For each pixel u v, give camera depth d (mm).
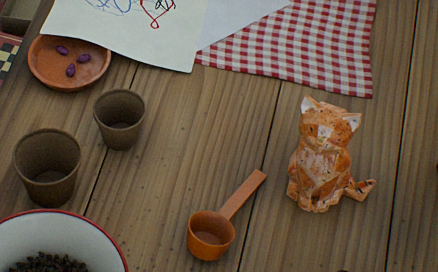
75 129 1256
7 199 1187
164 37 1353
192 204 1182
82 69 1313
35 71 1293
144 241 1149
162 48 1339
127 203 1183
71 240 1097
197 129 1256
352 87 1298
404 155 1228
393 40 1355
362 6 1389
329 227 1161
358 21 1375
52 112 1274
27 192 1194
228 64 1324
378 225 1162
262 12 1383
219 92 1295
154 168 1216
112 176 1209
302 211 1175
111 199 1187
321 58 1331
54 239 1103
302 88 1299
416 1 1403
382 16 1384
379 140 1243
